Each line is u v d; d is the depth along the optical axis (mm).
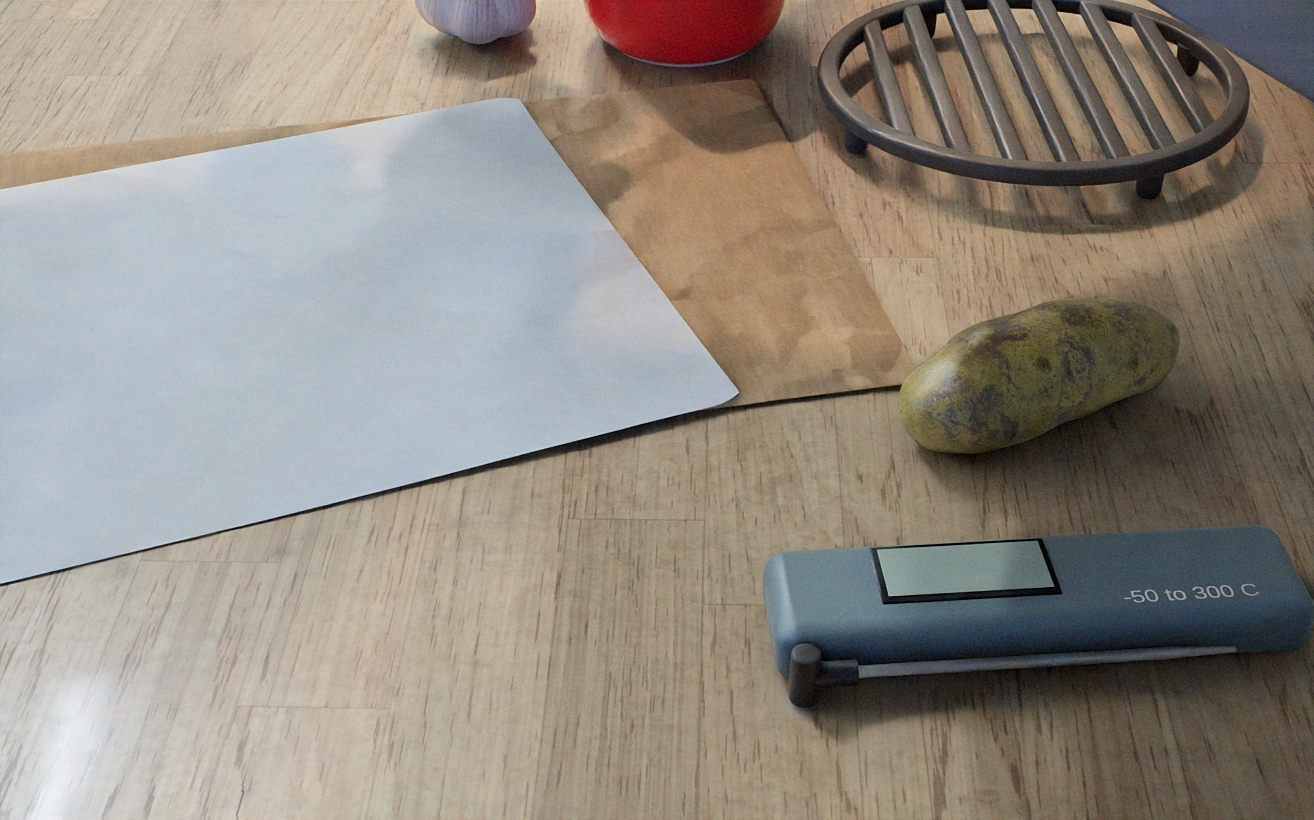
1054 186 747
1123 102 808
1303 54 339
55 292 682
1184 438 607
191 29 879
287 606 543
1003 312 670
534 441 603
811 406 623
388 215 727
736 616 538
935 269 695
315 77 835
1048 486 587
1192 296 678
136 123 799
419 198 738
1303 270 692
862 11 890
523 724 503
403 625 536
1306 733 497
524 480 591
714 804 479
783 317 666
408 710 507
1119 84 792
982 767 488
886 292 682
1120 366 598
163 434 609
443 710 507
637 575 553
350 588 549
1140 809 476
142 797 482
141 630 535
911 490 585
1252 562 526
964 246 709
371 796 482
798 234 713
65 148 776
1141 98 771
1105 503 579
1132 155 768
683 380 631
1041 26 844
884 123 754
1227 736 497
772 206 732
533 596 546
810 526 571
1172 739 496
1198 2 334
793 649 500
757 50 855
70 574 555
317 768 490
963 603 513
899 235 716
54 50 860
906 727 501
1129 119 795
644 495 584
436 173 755
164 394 628
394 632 533
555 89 823
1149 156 728
